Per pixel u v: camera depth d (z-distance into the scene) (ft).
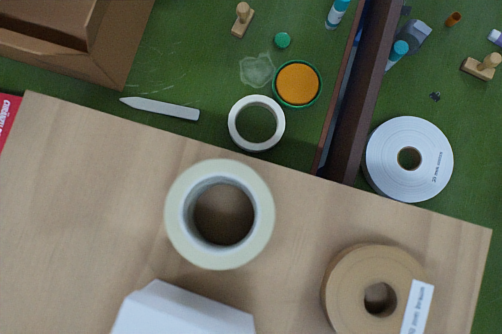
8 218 1.587
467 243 1.574
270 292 1.549
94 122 1.639
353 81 2.382
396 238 1.577
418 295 1.451
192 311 1.291
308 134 2.327
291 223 1.584
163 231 1.580
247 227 1.582
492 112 2.412
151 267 1.562
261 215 1.263
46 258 1.566
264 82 2.369
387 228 1.582
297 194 1.600
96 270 1.560
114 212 1.590
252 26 2.416
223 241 1.575
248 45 2.400
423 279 1.460
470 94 2.427
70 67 2.137
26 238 1.576
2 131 2.156
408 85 2.435
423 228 1.582
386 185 2.255
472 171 2.365
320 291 1.548
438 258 1.566
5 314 1.538
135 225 1.583
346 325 1.439
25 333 1.529
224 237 1.577
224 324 1.254
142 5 2.268
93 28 1.682
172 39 2.405
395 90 2.430
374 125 2.401
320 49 2.396
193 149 1.624
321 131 2.330
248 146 2.235
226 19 2.422
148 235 1.578
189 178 1.279
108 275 1.558
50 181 1.606
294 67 2.291
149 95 2.358
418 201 2.243
